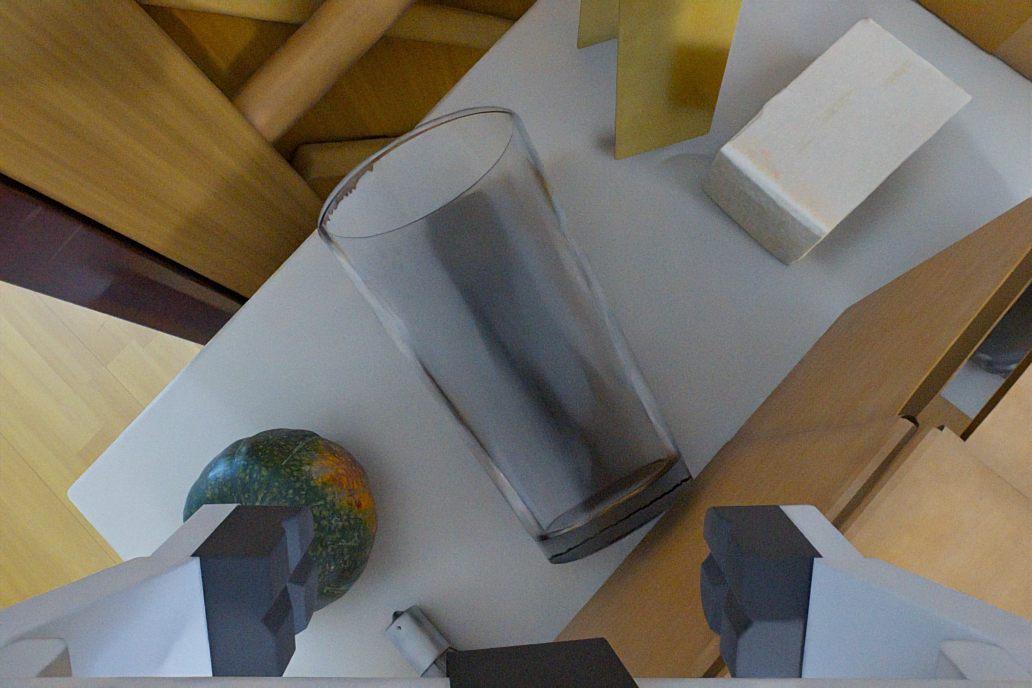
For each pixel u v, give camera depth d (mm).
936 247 280
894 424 123
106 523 289
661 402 279
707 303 284
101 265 276
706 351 281
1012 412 115
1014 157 284
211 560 80
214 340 300
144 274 300
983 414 117
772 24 304
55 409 1086
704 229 290
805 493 135
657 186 295
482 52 508
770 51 302
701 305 284
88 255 267
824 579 78
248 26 324
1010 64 289
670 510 253
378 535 279
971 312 131
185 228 303
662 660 132
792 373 253
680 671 121
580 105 305
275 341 298
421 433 285
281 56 306
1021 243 135
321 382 292
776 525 88
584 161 300
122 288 295
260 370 296
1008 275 130
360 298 298
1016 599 109
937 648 67
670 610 153
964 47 295
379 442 286
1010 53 285
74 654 68
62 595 70
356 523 244
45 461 1072
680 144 298
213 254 332
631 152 296
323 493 239
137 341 1095
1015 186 282
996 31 282
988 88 291
